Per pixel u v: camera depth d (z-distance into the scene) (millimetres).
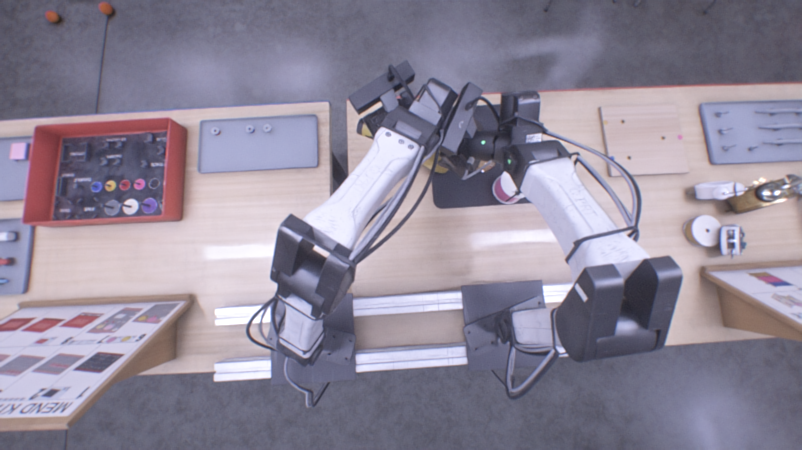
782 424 1509
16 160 802
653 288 296
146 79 1779
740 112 832
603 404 1524
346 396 1527
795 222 791
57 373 542
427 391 1532
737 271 751
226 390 1529
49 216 779
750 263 758
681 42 1825
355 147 818
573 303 328
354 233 347
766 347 1565
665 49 1817
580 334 322
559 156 416
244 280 766
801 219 793
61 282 763
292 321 456
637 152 806
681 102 840
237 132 819
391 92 538
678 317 755
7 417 462
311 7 1851
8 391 507
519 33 1828
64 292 760
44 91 1767
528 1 1861
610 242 320
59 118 829
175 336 740
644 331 316
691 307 759
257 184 802
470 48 1812
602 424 1510
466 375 1544
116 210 787
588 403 1525
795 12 1862
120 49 1808
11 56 1801
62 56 1801
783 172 811
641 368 1550
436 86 469
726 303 743
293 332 484
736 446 1495
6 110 1750
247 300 759
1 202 793
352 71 1788
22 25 1833
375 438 1499
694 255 778
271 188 801
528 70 1792
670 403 1525
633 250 311
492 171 806
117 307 727
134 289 762
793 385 1537
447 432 1504
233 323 712
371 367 698
